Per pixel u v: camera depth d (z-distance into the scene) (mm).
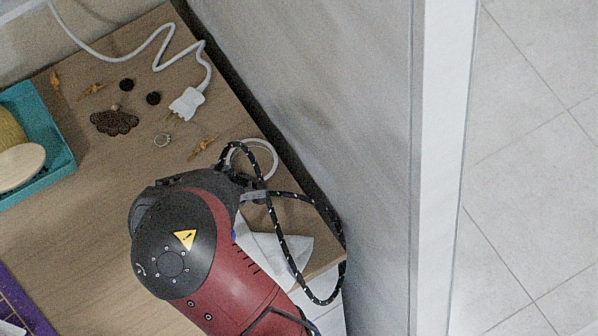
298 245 1621
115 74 1717
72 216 1647
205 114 1697
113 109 1676
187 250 1193
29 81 1681
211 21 1704
